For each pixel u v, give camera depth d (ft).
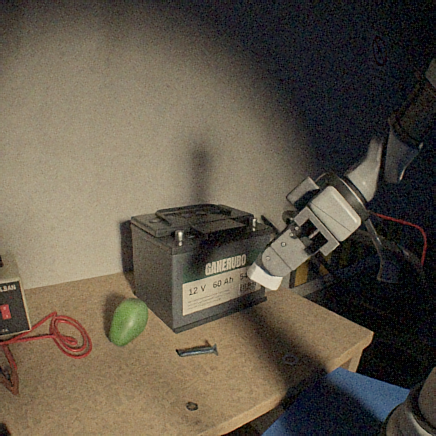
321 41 3.741
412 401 0.914
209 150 3.176
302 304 2.505
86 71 2.311
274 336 2.089
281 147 3.723
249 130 3.402
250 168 3.525
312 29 3.607
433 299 5.634
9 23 1.810
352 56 4.170
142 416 1.355
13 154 2.130
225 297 2.282
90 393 1.448
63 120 2.310
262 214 3.781
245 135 3.386
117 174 2.694
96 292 2.491
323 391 1.723
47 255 2.466
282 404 4.757
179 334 2.063
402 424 0.878
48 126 2.249
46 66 2.106
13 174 2.165
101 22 2.254
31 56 2.009
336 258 4.818
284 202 3.952
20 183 2.215
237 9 2.949
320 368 1.765
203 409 1.443
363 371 4.916
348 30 4.015
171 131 2.894
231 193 3.452
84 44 2.233
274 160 3.704
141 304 1.951
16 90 2.017
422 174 6.467
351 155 4.588
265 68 3.334
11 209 2.210
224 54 3.006
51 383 1.455
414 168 6.117
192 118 2.985
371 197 1.195
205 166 3.192
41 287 2.448
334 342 2.013
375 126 4.851
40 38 2.005
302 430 1.436
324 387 1.757
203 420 1.370
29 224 2.325
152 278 2.194
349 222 1.108
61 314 2.120
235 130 3.299
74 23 2.127
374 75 4.571
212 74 2.989
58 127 2.300
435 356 4.369
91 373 1.599
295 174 3.958
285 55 3.452
